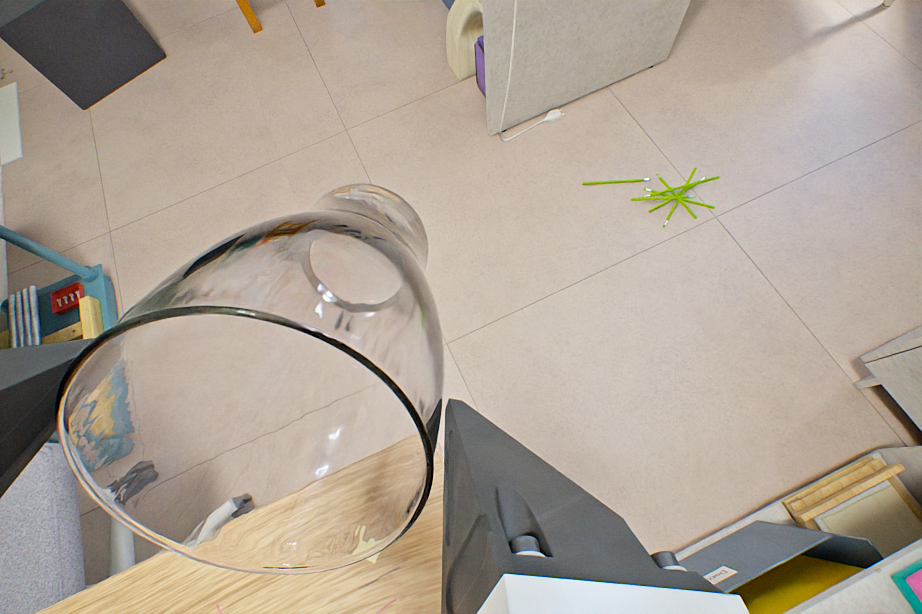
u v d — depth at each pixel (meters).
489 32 0.983
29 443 0.089
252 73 1.495
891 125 1.170
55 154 1.451
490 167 1.254
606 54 1.195
